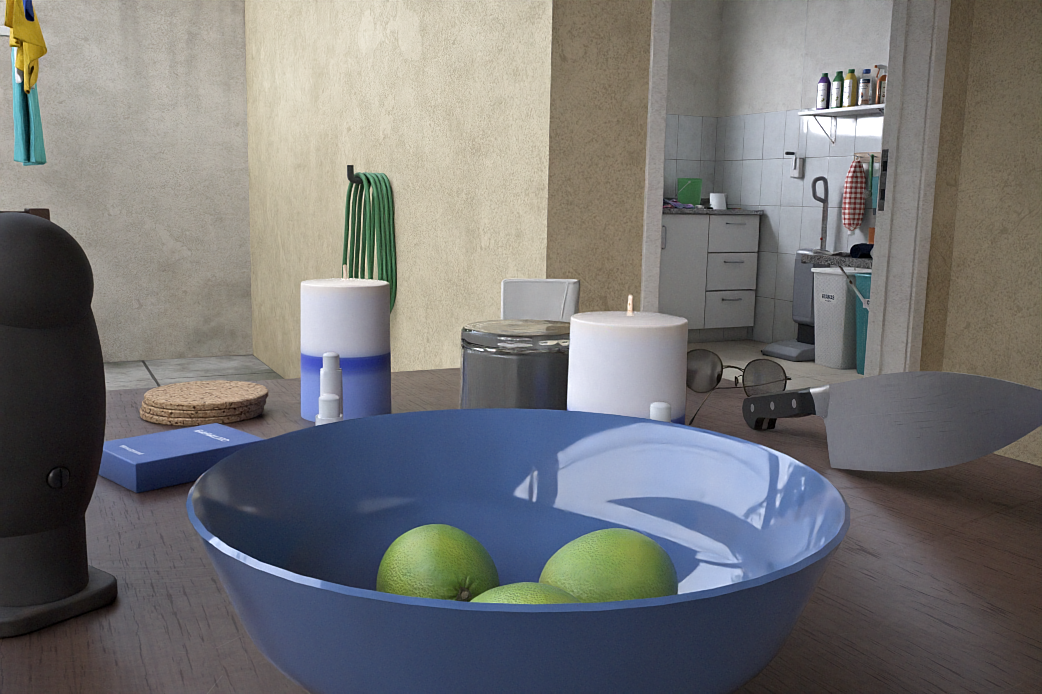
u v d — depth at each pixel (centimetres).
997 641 42.1
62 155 504.6
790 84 617.2
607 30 231.9
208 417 77.8
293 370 474.6
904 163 289.3
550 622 25.4
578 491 47.1
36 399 39.9
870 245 335.6
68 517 42.5
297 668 29.4
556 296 93.0
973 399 54.0
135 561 49.1
